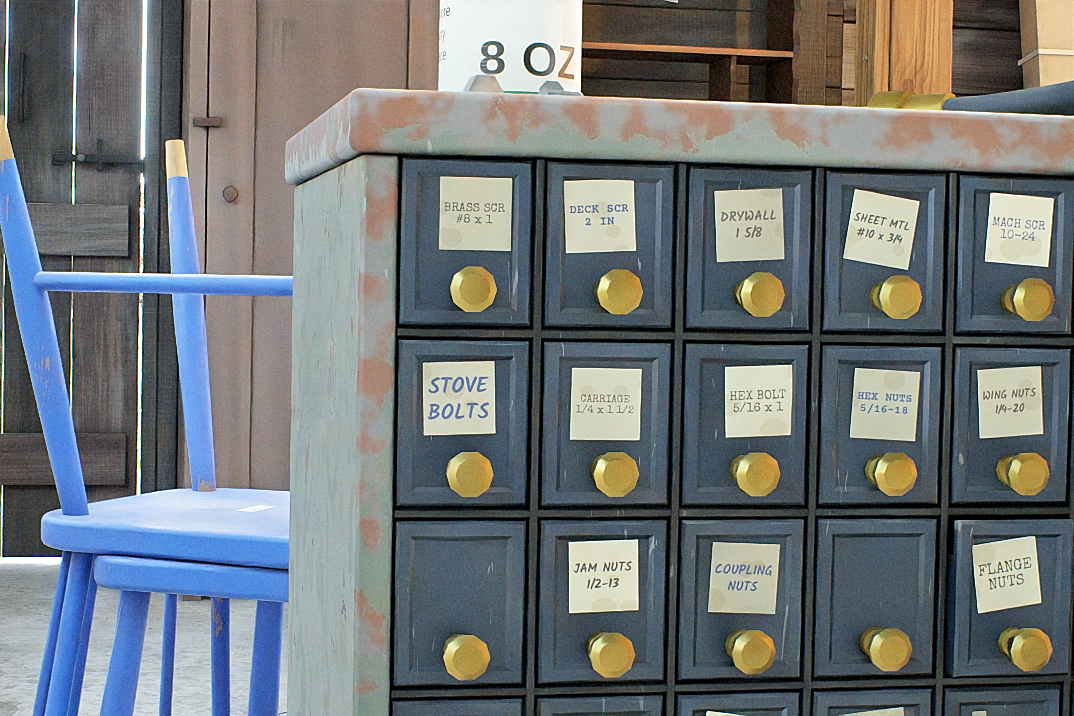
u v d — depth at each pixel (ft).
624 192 2.169
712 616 2.210
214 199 15.149
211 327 15.183
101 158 16.918
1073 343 2.279
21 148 16.900
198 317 8.036
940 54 16.421
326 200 2.460
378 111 2.100
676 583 2.198
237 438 15.255
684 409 2.193
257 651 7.982
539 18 2.551
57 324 17.017
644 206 2.176
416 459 2.139
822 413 2.223
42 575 16.341
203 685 12.113
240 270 15.209
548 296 2.156
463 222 2.137
